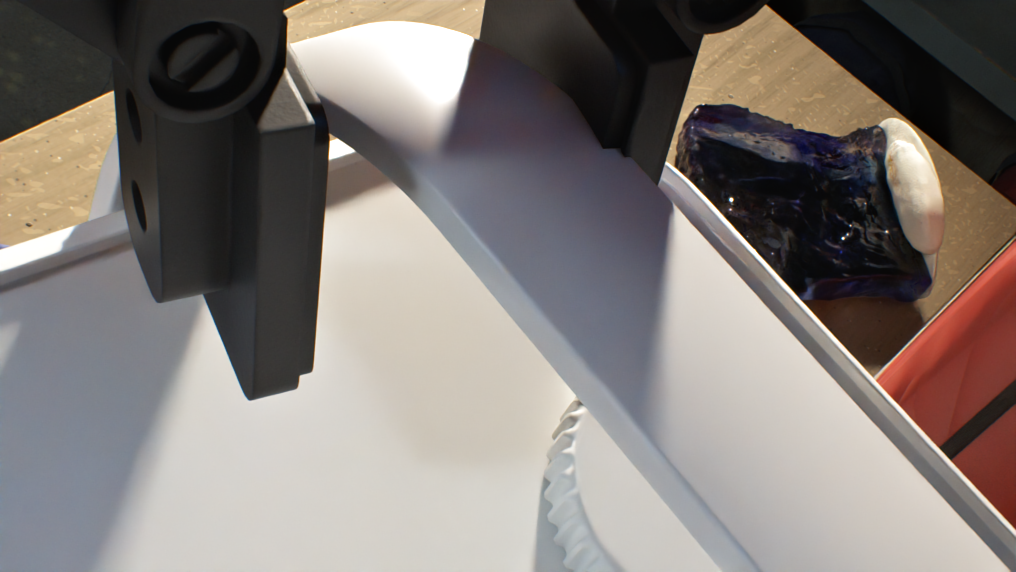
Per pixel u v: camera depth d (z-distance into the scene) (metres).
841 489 0.134
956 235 0.606
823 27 1.683
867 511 0.133
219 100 0.127
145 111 0.136
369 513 0.171
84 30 0.123
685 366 0.136
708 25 0.146
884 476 0.137
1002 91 1.299
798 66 0.640
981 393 0.336
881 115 0.640
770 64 0.633
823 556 0.128
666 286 0.142
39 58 1.565
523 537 0.177
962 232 0.609
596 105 0.150
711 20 0.147
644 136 0.150
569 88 0.155
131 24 0.119
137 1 0.116
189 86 0.125
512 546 0.176
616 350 0.134
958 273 0.591
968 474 0.346
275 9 0.122
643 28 0.146
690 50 0.156
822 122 0.621
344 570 0.165
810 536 0.129
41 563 0.153
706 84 0.607
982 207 0.625
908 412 0.354
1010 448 0.335
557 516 0.178
